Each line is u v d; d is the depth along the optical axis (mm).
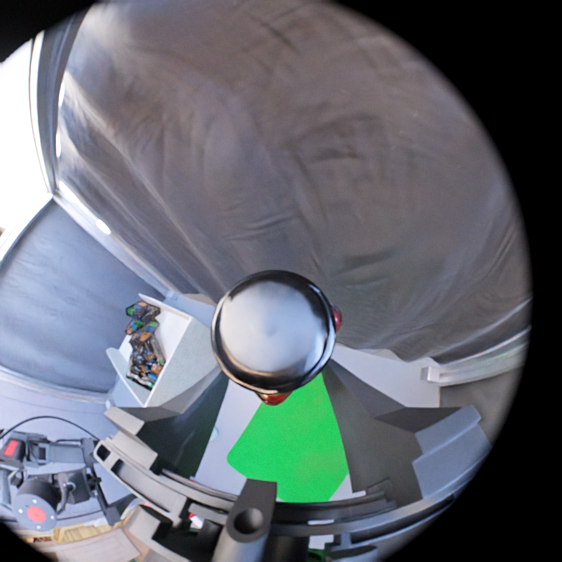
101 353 523
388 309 139
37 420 297
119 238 465
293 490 158
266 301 71
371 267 122
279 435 262
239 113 74
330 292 216
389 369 216
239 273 315
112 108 76
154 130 107
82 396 414
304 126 66
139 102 75
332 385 59
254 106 66
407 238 70
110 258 505
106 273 515
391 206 66
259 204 148
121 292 578
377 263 112
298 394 303
